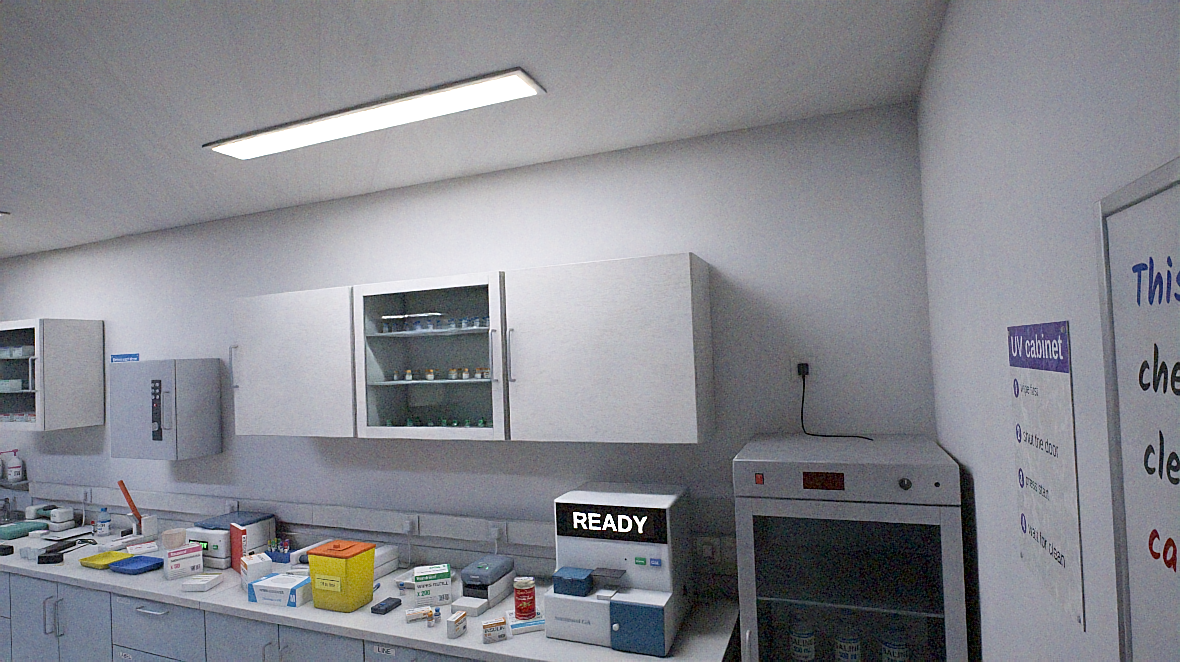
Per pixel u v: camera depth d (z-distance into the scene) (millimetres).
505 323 2224
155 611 2473
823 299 2098
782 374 2145
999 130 1082
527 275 2157
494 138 2208
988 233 1198
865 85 1872
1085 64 715
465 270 2641
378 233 2822
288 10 1352
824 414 2091
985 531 1347
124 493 3118
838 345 2078
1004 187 1073
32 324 3298
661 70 1724
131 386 3060
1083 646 811
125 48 1475
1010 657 1181
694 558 2201
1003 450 1170
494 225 2590
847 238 2072
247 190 2718
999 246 1126
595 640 1870
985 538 1350
